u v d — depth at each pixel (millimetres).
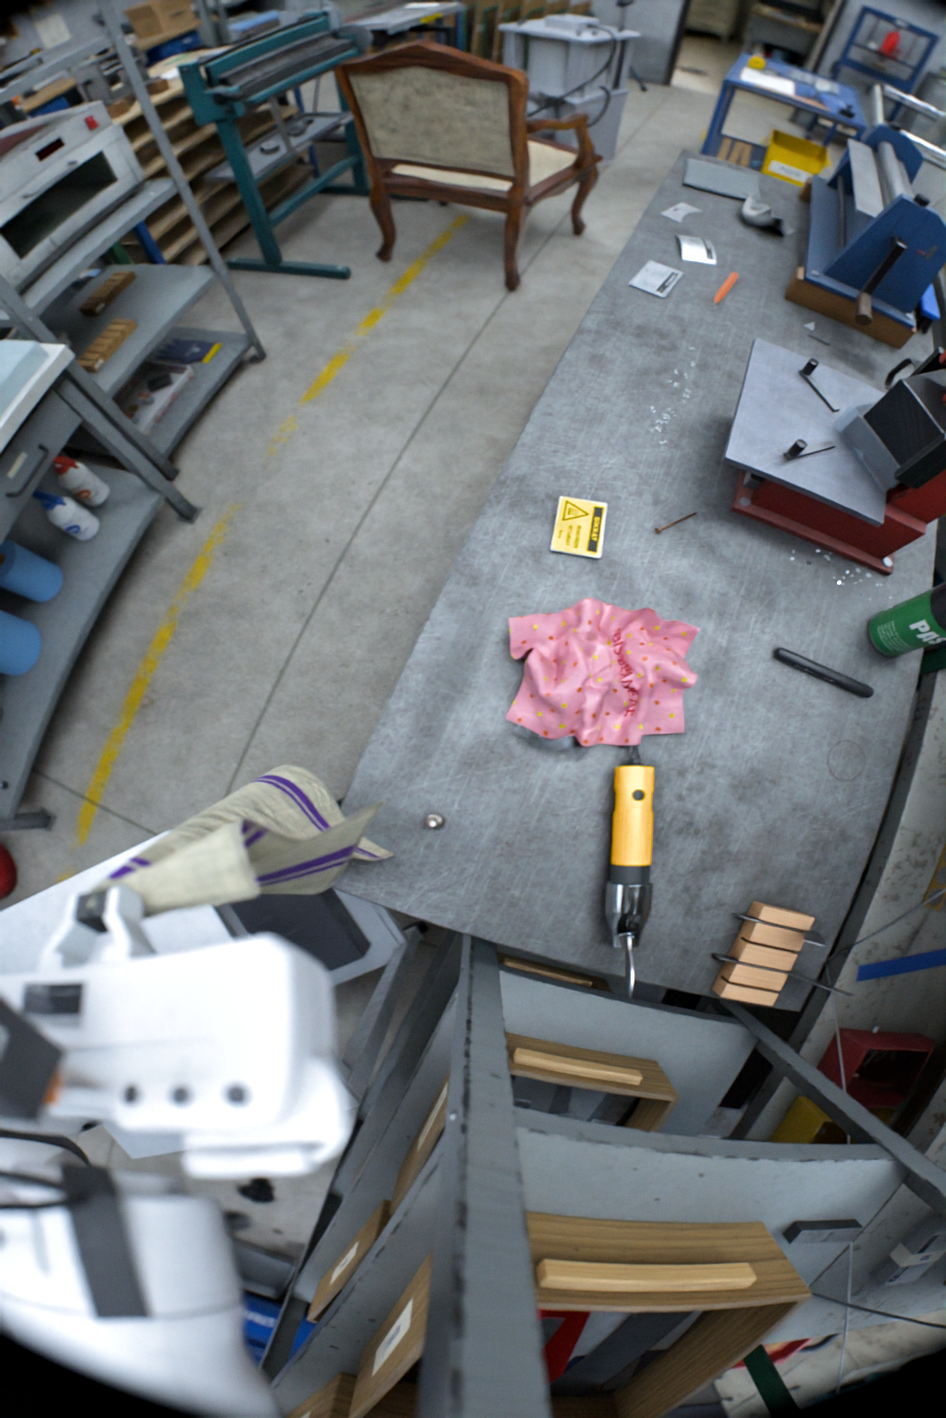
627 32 1205
